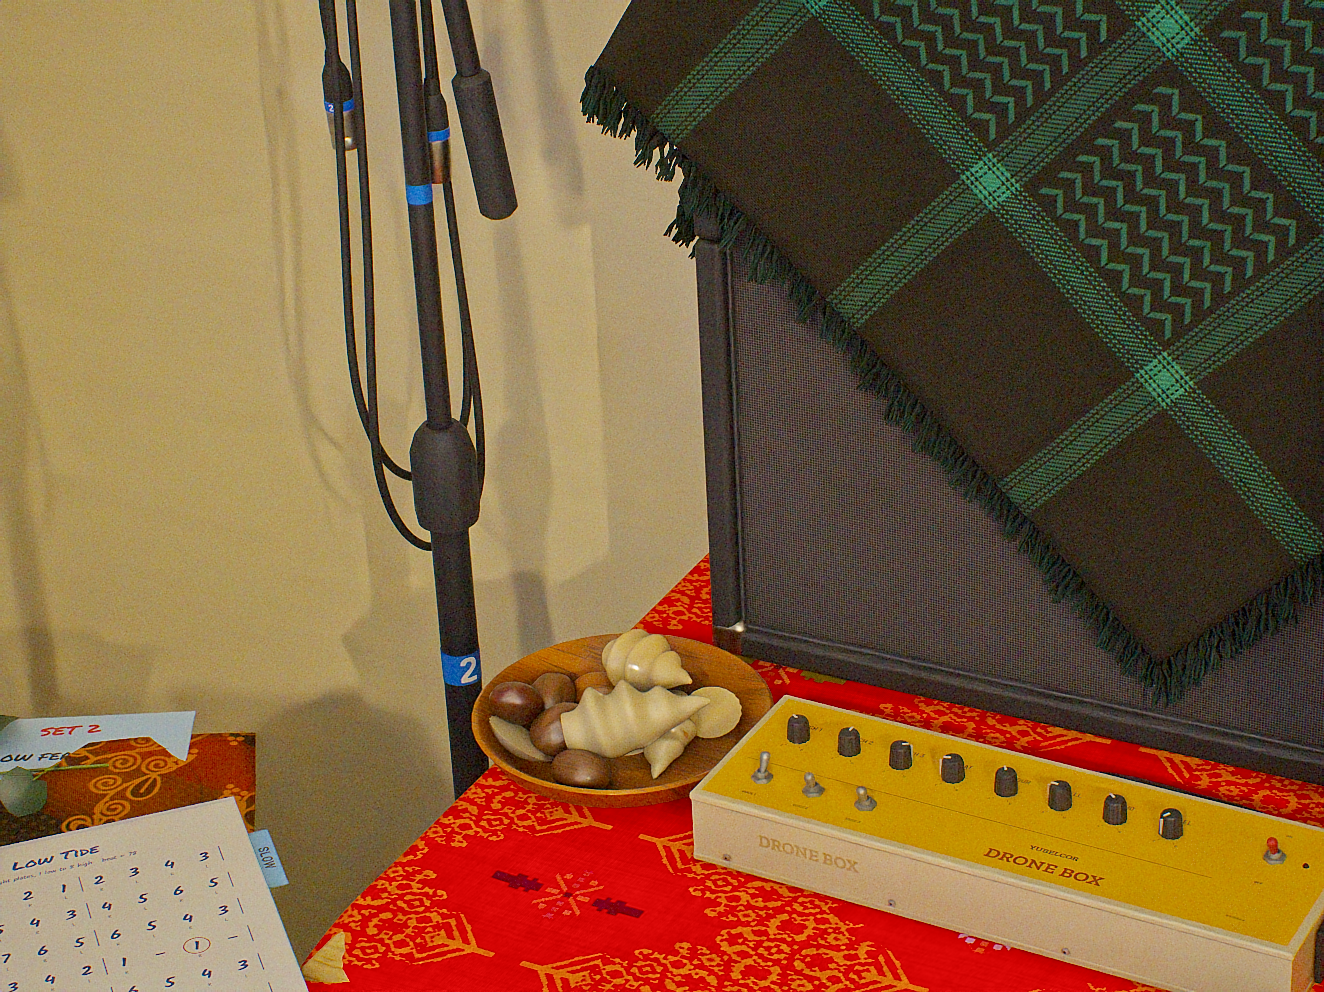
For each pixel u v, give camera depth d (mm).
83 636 2586
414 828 2503
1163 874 1642
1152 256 1668
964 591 1835
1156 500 1733
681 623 1985
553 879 1745
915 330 1755
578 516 2282
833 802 1715
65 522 2537
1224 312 1662
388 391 2315
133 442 2461
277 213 2290
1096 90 1638
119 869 1747
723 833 1733
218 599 2494
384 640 2428
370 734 2480
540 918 1713
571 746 1805
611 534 2275
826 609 1888
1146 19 1603
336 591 2429
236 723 2546
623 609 2301
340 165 1912
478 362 2263
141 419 2446
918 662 1869
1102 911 1626
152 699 2581
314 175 2258
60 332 2446
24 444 2520
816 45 1708
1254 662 1764
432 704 2434
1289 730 1773
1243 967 1596
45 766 1882
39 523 2552
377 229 2253
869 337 1766
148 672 2569
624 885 1737
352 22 1861
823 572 1876
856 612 1878
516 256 2205
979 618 1838
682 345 2171
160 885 1732
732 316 1821
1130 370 1705
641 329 2182
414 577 2384
